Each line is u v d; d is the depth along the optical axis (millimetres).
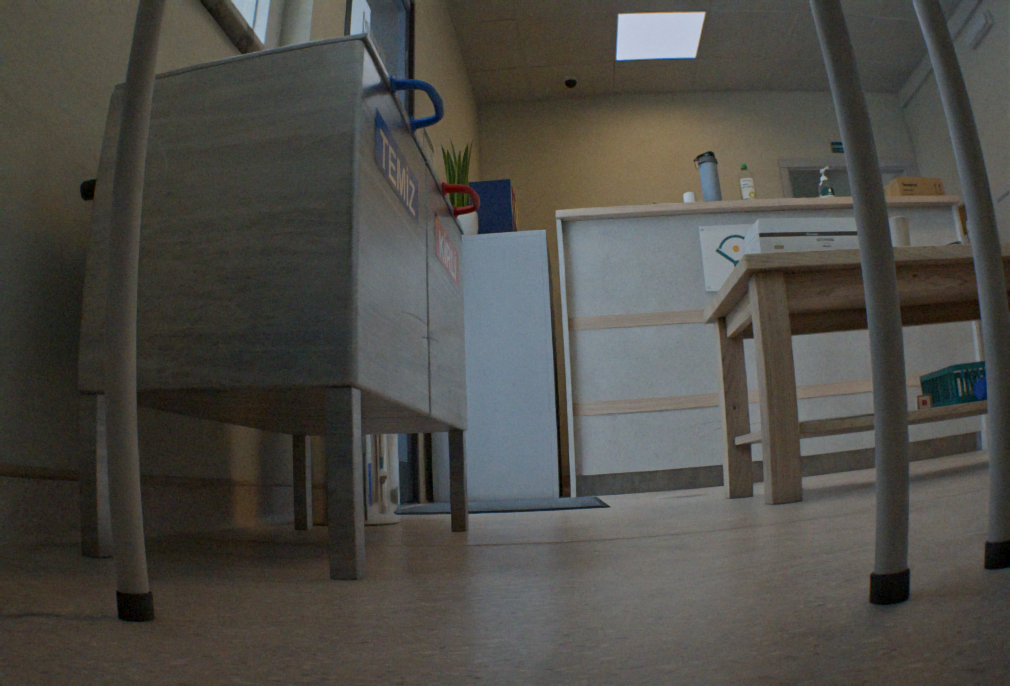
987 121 3645
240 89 682
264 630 357
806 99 5055
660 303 2787
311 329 619
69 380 781
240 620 380
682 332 2753
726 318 1663
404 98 2896
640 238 2850
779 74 4866
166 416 1010
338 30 1962
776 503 1202
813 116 5020
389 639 347
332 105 662
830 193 2882
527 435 2744
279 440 1435
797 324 1668
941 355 2574
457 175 3072
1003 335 329
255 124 670
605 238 2869
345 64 670
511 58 4757
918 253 1232
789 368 1247
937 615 257
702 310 2755
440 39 3805
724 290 1482
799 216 2778
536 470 2712
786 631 293
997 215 3573
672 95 5199
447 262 1098
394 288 760
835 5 346
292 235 640
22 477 667
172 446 1019
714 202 2777
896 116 4928
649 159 5119
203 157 672
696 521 1031
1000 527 317
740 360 1652
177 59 1066
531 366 2795
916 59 4438
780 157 4991
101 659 257
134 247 381
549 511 1689
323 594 494
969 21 3598
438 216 1047
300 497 1189
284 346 619
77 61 794
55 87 752
